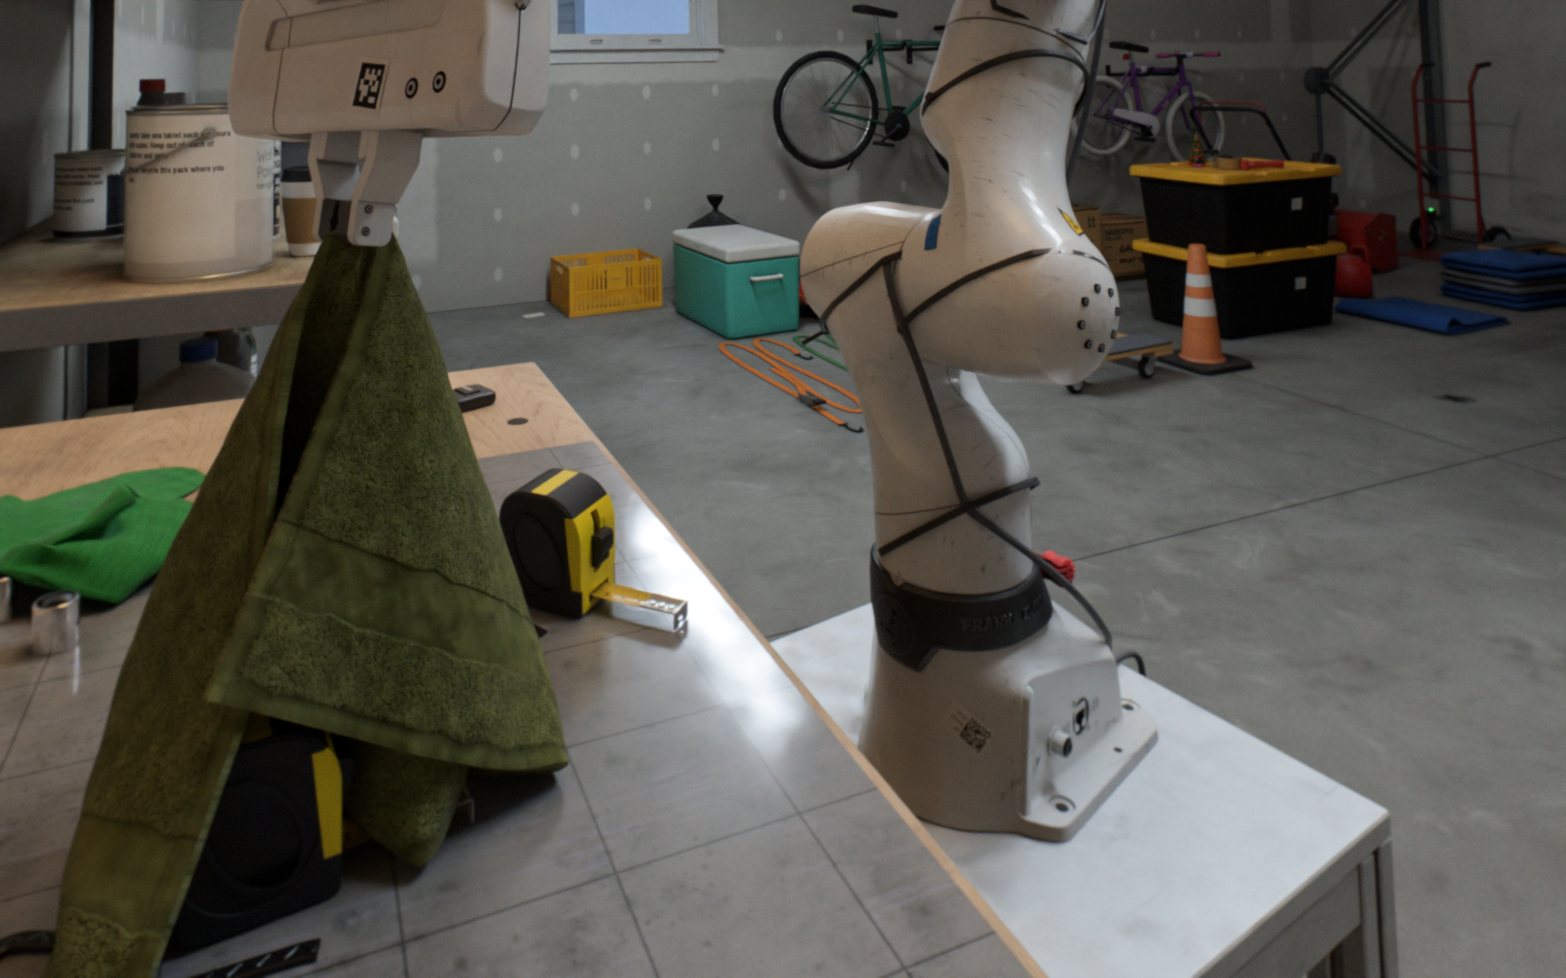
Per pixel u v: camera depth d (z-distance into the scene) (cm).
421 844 38.7
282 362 40.4
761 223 576.7
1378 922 65.7
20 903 37.7
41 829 41.5
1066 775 69.0
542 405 93.6
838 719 76.9
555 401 94.6
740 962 34.7
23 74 166.0
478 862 39.3
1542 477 285.0
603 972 34.4
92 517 61.0
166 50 350.6
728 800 42.4
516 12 38.9
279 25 48.6
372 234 42.2
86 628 56.6
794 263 458.3
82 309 102.6
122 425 90.1
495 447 83.3
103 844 34.8
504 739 41.9
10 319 100.2
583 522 57.5
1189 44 706.8
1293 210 446.9
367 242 42.0
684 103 563.6
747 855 39.4
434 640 40.8
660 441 324.5
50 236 146.3
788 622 217.2
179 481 76.8
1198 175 436.8
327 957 35.2
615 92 549.1
